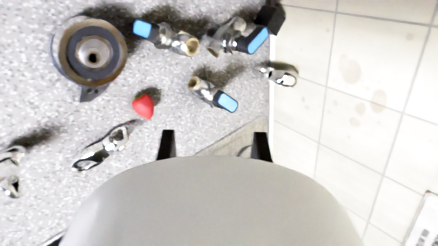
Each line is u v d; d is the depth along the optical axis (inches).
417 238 14.94
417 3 10.82
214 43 13.29
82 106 11.61
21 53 9.61
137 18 11.64
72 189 12.76
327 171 18.24
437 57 11.03
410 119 12.80
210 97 13.54
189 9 12.99
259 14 15.18
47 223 12.63
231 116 17.68
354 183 16.89
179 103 14.72
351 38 13.41
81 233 2.26
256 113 19.17
